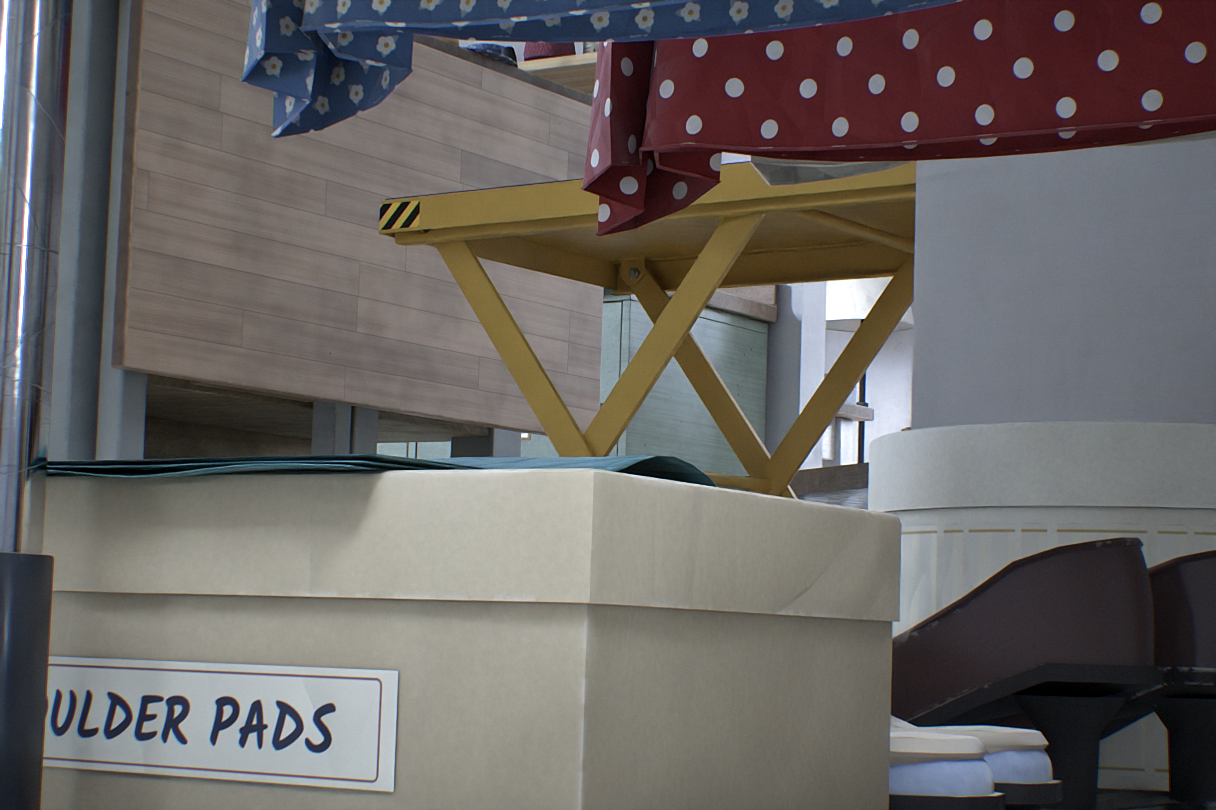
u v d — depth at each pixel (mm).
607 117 1242
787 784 660
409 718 597
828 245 2727
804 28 1204
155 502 644
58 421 2602
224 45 2659
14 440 596
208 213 2630
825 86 1195
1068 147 1157
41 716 597
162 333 2566
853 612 693
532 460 744
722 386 2779
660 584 599
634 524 589
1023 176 1597
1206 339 1517
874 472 1255
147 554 644
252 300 2686
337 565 611
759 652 648
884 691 715
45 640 599
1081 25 1116
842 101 1188
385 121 2893
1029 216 1591
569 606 577
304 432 3280
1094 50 1113
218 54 2650
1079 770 952
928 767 760
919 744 760
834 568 683
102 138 2648
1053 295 1576
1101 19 1112
